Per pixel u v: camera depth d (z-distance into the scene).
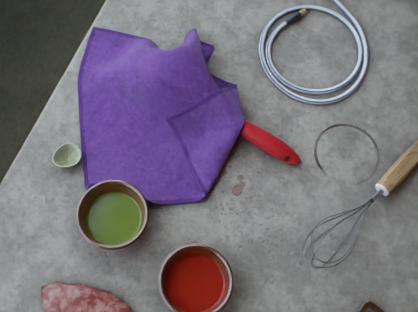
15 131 1.862
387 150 0.905
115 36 0.953
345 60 0.961
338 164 0.892
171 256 0.780
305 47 0.967
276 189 0.872
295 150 0.897
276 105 0.924
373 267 0.835
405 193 0.880
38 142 0.880
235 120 0.866
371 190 0.879
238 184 0.872
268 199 0.865
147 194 0.854
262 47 0.954
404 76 0.956
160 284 0.765
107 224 0.816
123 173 0.866
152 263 0.821
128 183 0.815
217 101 0.865
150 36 0.959
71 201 0.849
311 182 0.879
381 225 0.859
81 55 0.939
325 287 0.821
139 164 0.873
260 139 0.869
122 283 0.809
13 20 2.014
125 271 0.815
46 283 0.804
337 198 0.871
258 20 0.982
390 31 0.987
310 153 0.896
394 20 0.996
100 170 0.866
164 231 0.839
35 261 0.814
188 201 0.853
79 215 0.795
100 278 0.810
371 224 0.859
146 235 0.836
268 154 0.892
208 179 0.859
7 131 1.861
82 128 0.890
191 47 0.873
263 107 0.921
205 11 0.983
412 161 0.880
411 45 0.979
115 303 0.788
